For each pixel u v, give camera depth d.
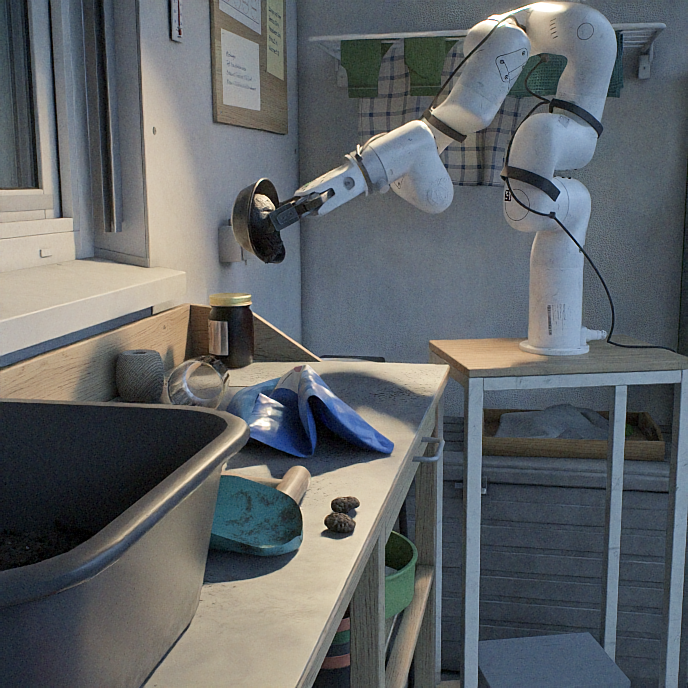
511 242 2.542
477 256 2.566
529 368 1.579
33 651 0.461
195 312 1.707
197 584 0.681
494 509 2.171
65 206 1.553
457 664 2.257
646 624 2.146
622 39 2.104
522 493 2.155
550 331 1.681
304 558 0.803
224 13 1.932
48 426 0.770
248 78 2.101
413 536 2.221
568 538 2.148
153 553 0.573
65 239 1.529
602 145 2.454
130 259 1.618
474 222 2.552
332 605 0.714
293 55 2.525
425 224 2.579
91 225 1.617
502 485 2.161
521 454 2.194
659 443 2.148
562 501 2.140
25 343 1.134
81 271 1.469
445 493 2.191
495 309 2.580
